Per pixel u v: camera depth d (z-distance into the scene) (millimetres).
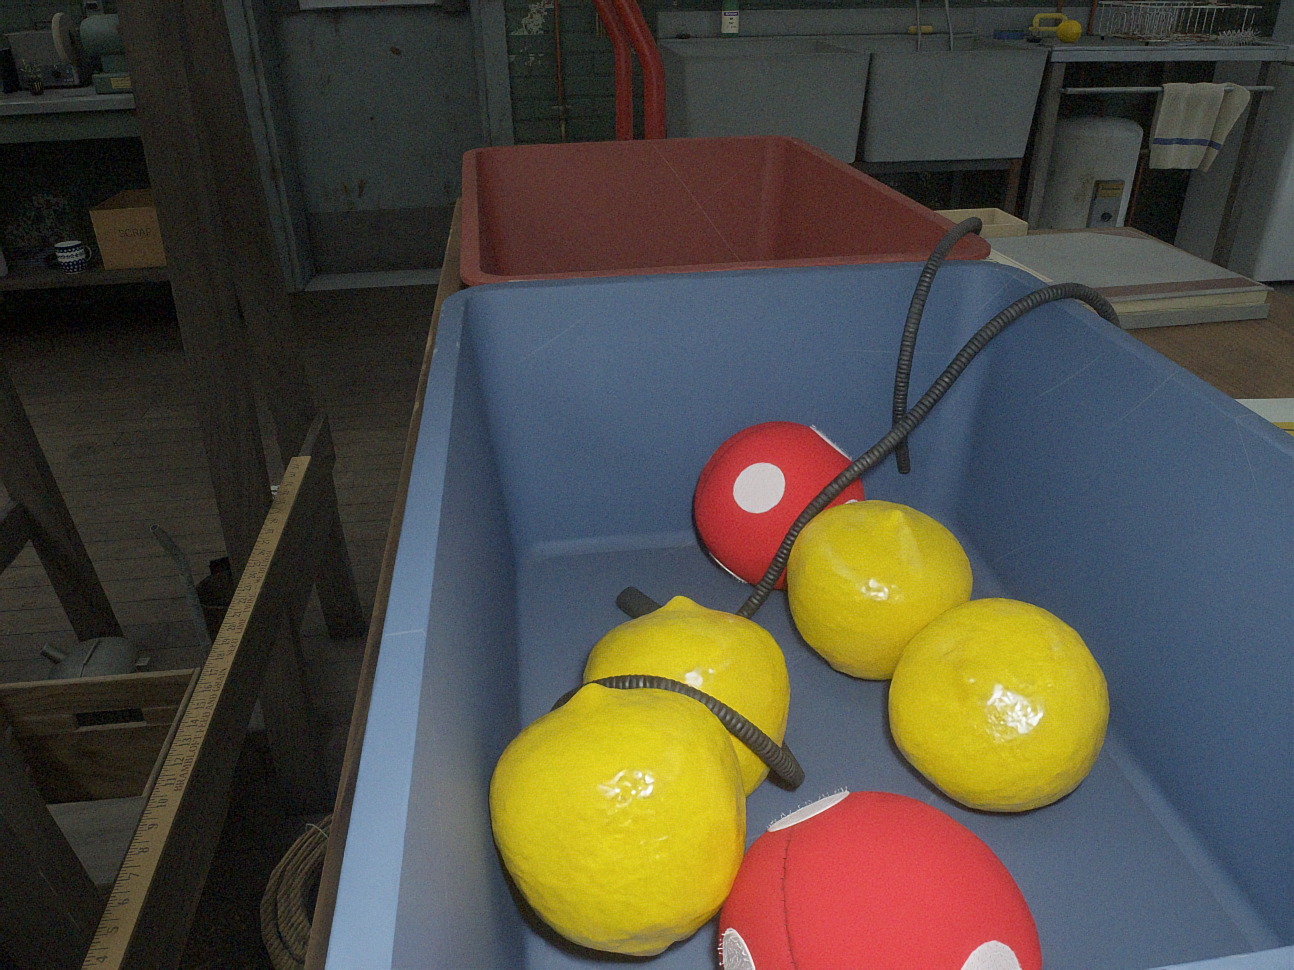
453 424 319
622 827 238
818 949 220
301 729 1391
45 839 658
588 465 476
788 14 3460
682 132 3148
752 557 422
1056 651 304
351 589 1761
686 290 447
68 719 1387
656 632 314
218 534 2165
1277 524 289
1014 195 3308
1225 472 311
